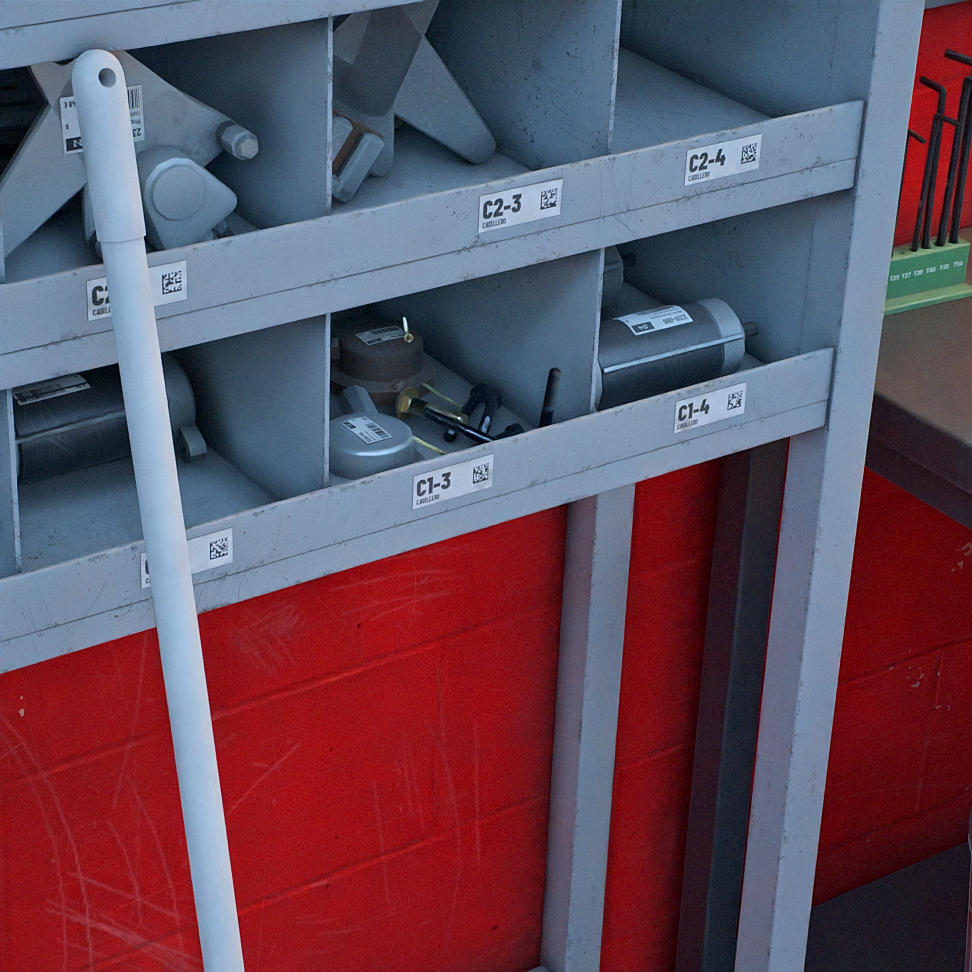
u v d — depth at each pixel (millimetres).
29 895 1964
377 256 1516
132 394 1385
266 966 2147
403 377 1772
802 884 2020
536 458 1662
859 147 1715
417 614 2078
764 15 1766
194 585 1541
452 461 1620
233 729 2014
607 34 1569
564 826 2253
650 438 1716
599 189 1596
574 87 1612
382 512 1604
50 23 1330
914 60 1705
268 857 2095
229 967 1483
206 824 1457
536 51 1637
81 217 1572
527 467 1661
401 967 2246
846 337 1782
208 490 1648
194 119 1514
